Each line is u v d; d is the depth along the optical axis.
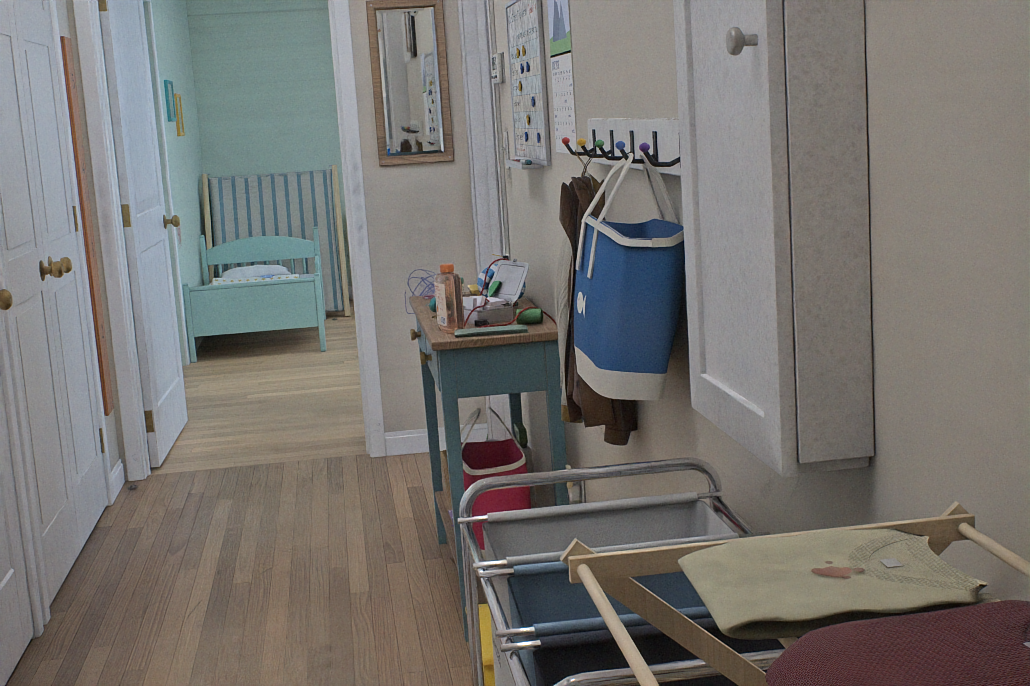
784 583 1.042
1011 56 1.136
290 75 10.113
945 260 1.292
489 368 3.429
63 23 4.999
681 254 2.208
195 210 9.297
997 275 1.193
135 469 5.381
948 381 1.308
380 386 5.479
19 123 4.151
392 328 5.450
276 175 9.679
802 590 1.025
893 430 1.450
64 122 4.819
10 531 3.596
